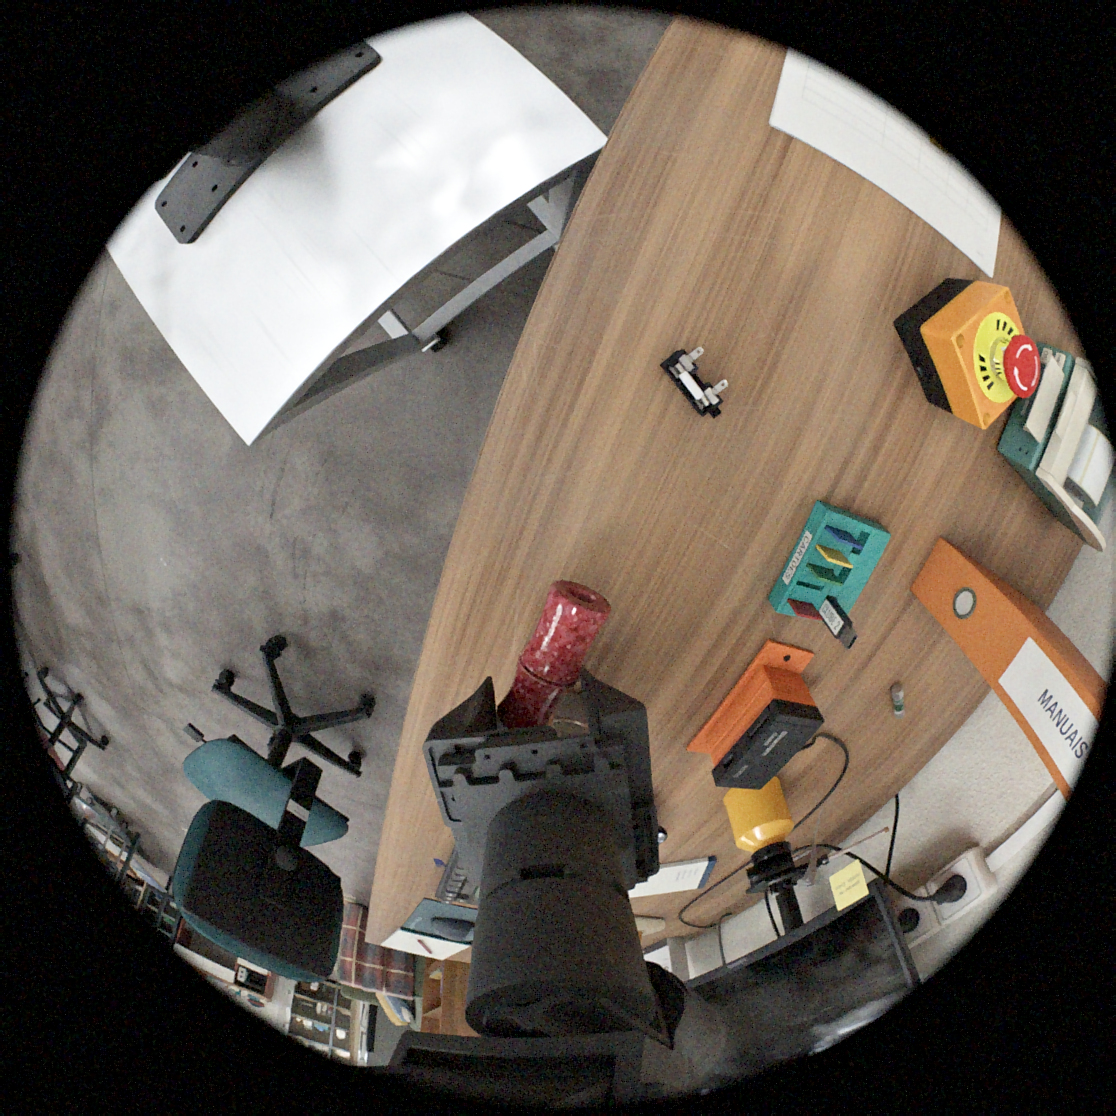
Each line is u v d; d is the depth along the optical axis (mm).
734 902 692
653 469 302
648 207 223
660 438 292
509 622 354
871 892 372
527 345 262
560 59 604
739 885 644
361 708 1342
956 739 506
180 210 207
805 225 223
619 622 358
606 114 685
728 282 245
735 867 599
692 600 351
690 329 259
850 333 257
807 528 319
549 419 284
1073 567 377
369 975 1952
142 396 893
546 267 860
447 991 1537
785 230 226
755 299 249
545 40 572
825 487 310
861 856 578
